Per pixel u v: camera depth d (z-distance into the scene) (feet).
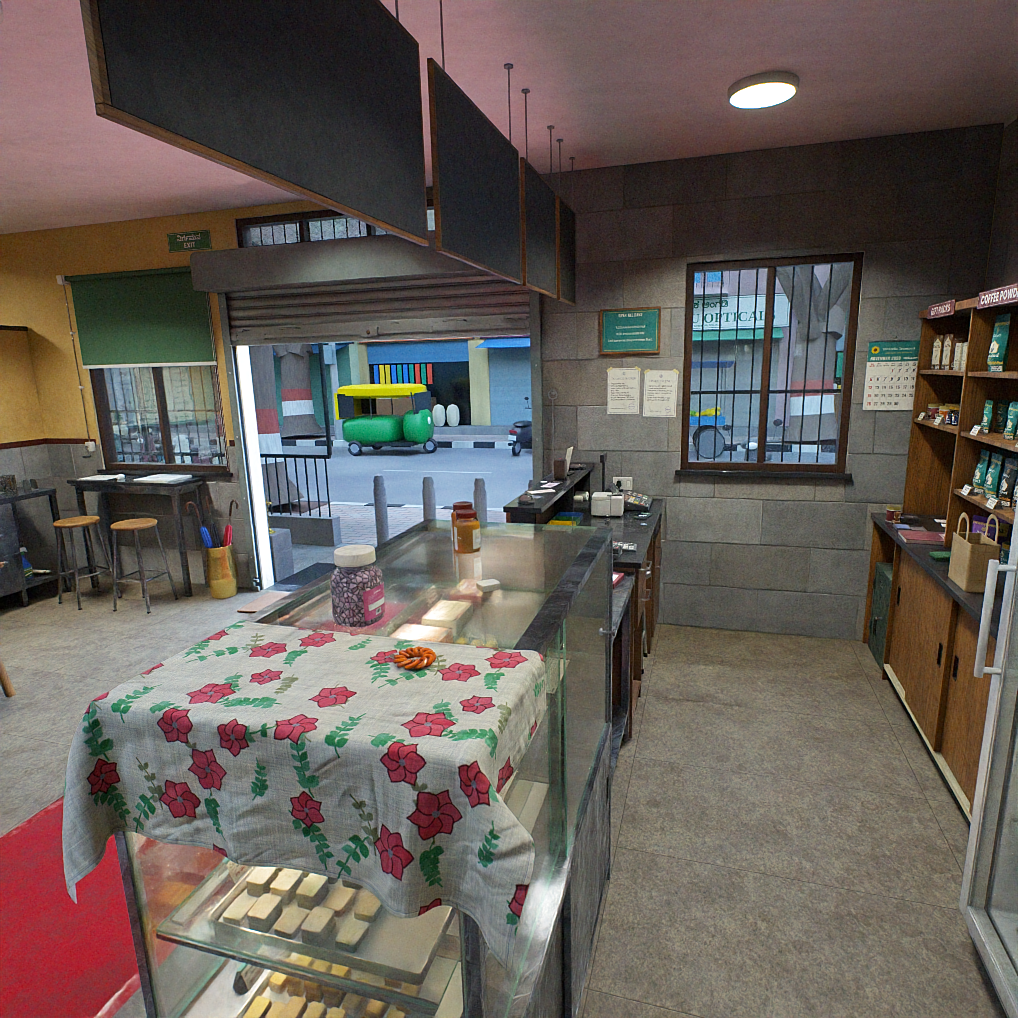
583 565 5.491
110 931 7.044
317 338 15.852
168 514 18.484
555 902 4.742
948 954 6.543
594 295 13.900
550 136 11.017
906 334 12.416
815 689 11.864
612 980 6.356
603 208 13.482
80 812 3.283
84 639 14.954
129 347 17.575
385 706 3.262
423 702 3.292
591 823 6.148
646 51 8.431
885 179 11.992
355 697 3.360
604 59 8.623
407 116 5.944
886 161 11.930
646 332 13.717
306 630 4.247
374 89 5.364
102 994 6.327
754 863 7.791
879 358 12.607
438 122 6.597
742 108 10.411
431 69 6.421
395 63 5.689
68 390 18.594
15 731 11.119
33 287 18.171
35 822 8.804
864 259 12.364
